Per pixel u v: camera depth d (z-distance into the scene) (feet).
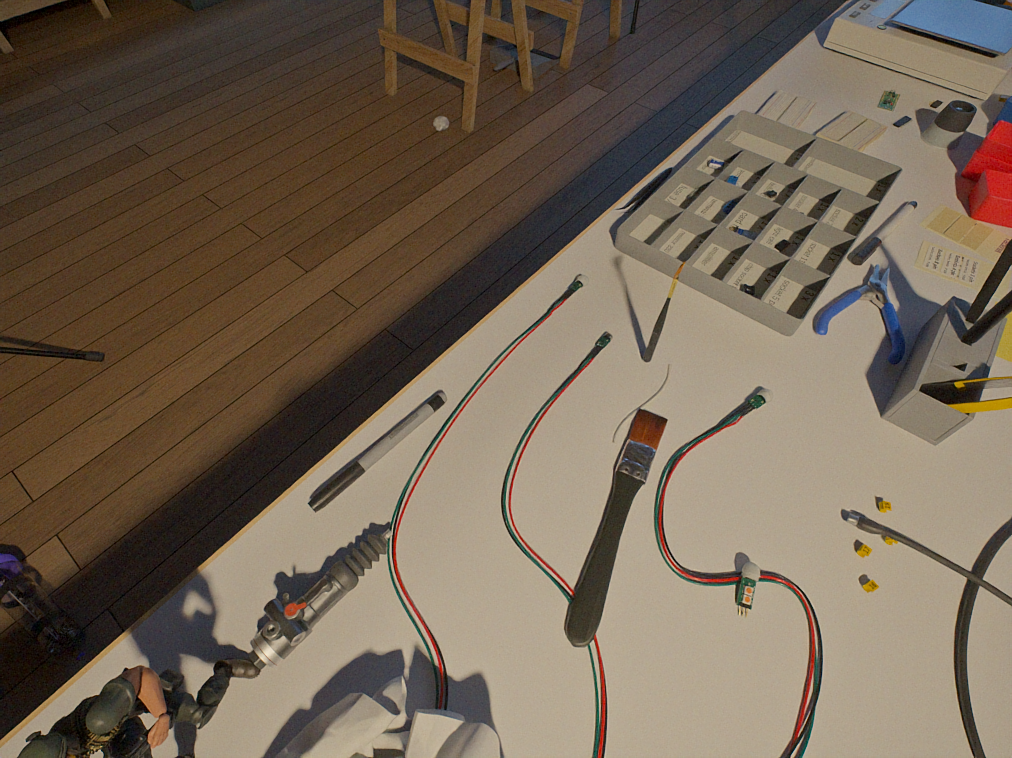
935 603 1.226
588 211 5.816
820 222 1.856
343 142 6.584
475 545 1.306
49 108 7.060
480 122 6.825
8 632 3.449
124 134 6.704
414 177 6.175
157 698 0.902
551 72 7.546
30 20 8.570
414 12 8.678
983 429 1.483
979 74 2.391
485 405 1.534
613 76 7.475
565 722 1.098
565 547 1.302
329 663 1.161
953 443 1.458
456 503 1.367
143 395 4.482
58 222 5.749
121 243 5.555
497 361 1.623
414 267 5.335
